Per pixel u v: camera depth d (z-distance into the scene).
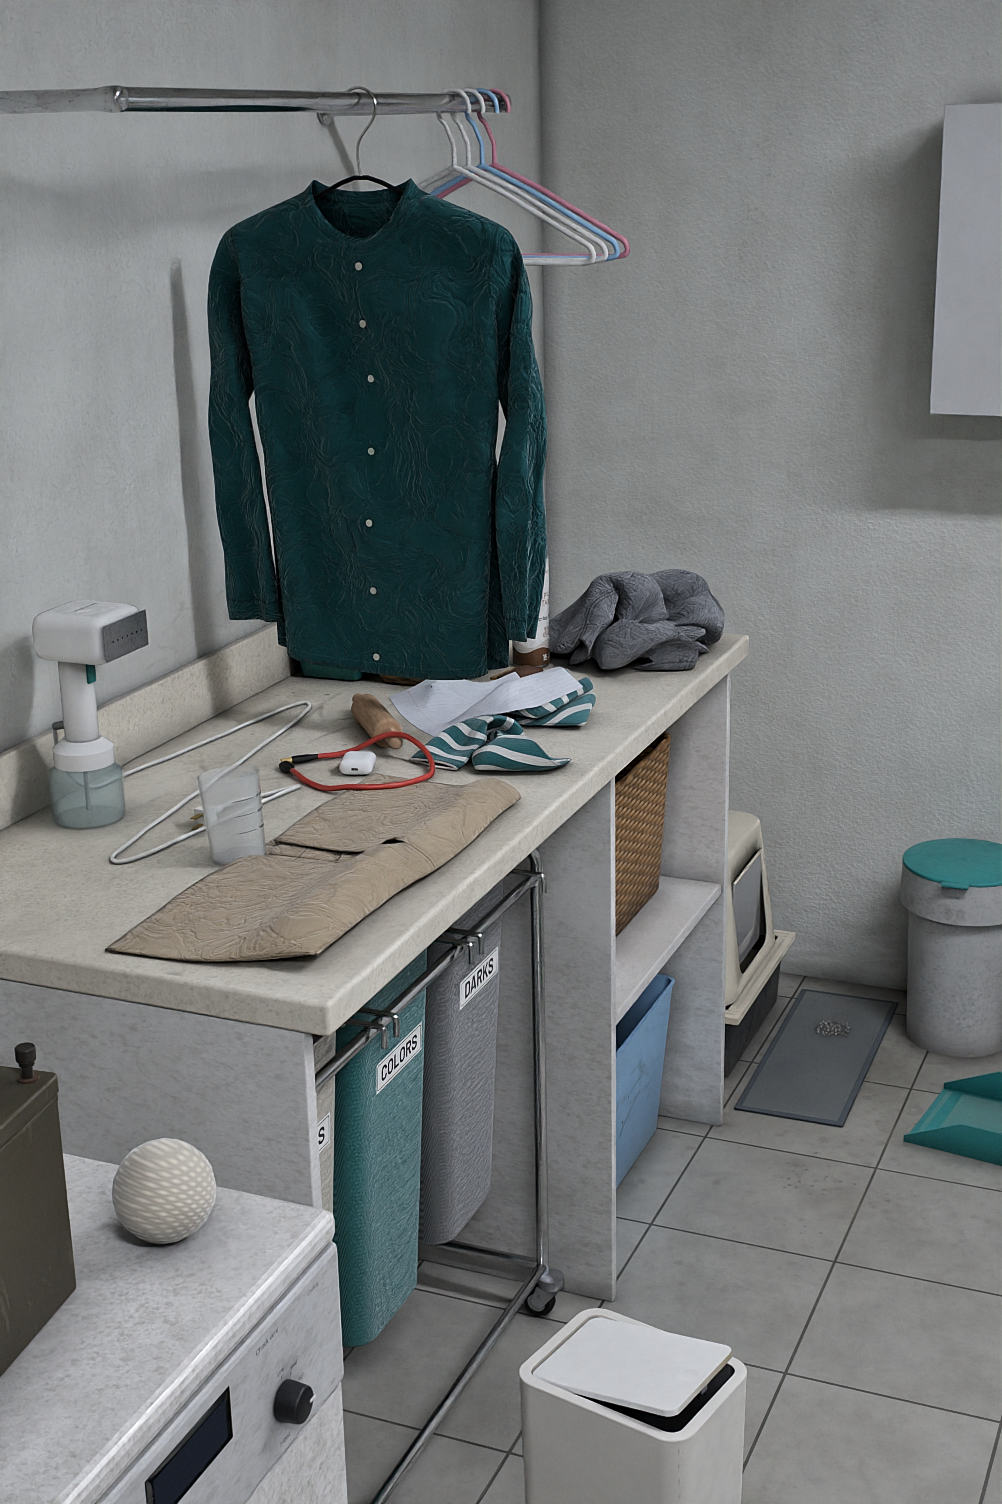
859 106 3.481
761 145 3.569
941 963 3.620
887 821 3.860
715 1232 3.103
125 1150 2.006
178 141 2.565
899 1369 2.751
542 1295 2.870
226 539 2.658
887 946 3.939
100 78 2.390
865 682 3.793
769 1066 3.636
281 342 2.536
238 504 2.644
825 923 3.979
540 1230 2.851
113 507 2.510
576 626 2.979
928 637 3.717
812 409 3.676
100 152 2.406
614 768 2.579
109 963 1.950
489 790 2.343
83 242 2.392
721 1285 2.960
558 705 2.676
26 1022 2.008
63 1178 1.245
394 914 2.057
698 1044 3.398
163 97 1.990
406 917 2.048
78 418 2.419
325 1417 1.391
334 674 2.940
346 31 2.963
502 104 2.794
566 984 2.789
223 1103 1.935
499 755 2.483
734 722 3.927
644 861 3.149
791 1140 3.379
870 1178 3.251
